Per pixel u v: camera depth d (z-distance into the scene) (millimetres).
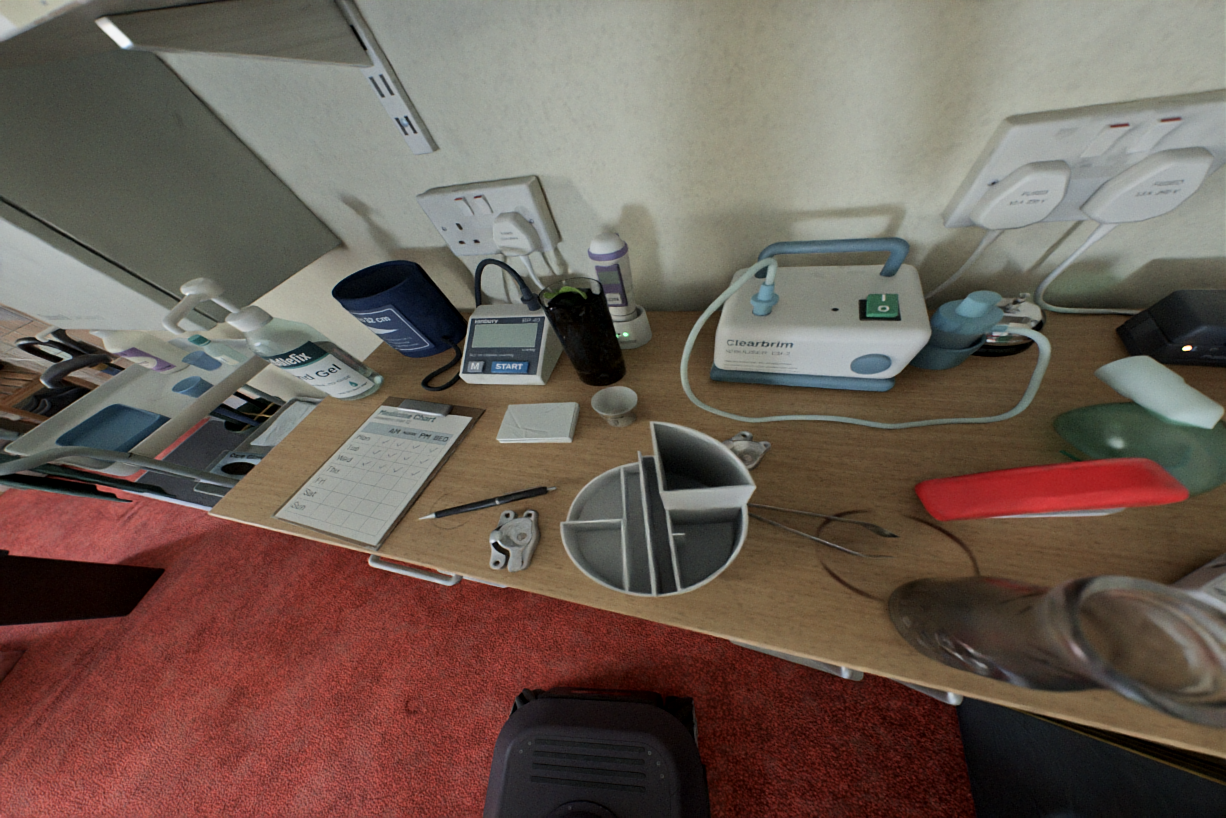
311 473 428
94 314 431
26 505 1758
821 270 354
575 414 399
